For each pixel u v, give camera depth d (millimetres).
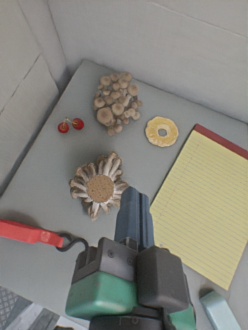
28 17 376
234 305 373
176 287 104
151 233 157
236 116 484
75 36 459
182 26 336
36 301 360
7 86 337
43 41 442
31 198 407
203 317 366
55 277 372
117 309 95
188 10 309
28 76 376
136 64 461
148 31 371
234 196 419
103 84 390
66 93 474
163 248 120
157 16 338
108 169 347
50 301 361
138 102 414
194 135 452
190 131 463
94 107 406
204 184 423
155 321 95
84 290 101
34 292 364
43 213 401
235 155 444
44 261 378
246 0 269
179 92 488
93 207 346
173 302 98
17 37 315
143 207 173
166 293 97
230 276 379
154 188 424
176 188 418
